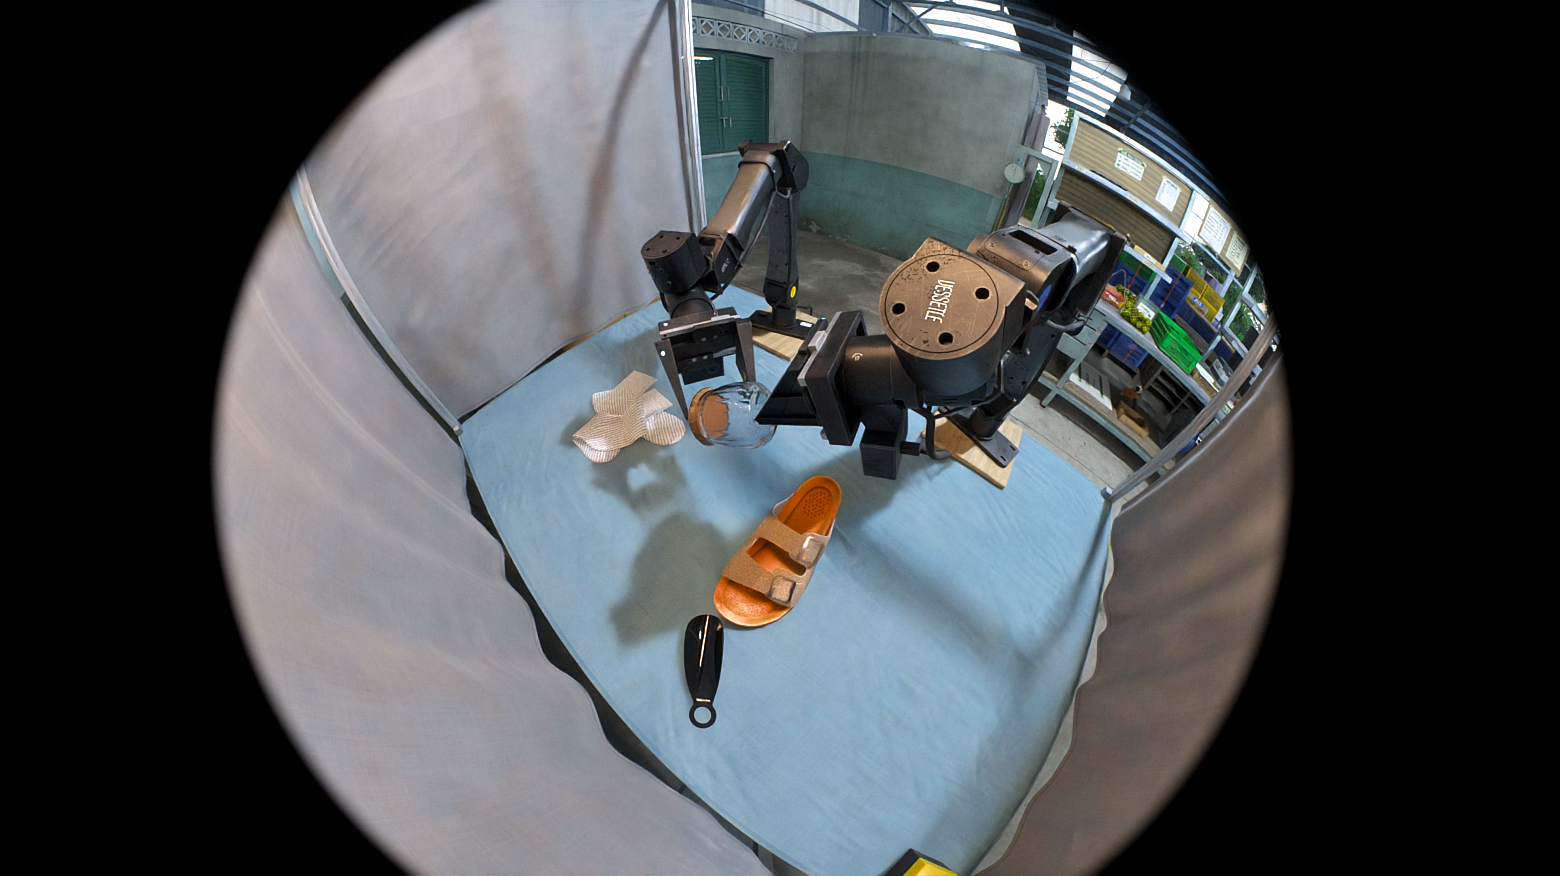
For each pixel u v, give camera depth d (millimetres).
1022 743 282
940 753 298
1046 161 1024
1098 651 331
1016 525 483
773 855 373
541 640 563
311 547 106
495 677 226
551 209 538
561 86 352
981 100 1443
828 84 2116
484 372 641
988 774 266
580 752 253
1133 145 577
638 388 680
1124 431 1455
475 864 53
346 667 81
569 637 397
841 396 240
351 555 147
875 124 2235
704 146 2266
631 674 373
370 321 351
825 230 3564
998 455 545
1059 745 741
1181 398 1731
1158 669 185
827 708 349
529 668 306
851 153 2635
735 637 406
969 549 465
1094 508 490
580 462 574
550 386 706
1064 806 165
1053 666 339
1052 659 345
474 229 447
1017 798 231
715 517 510
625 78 423
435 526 320
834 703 352
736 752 319
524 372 731
